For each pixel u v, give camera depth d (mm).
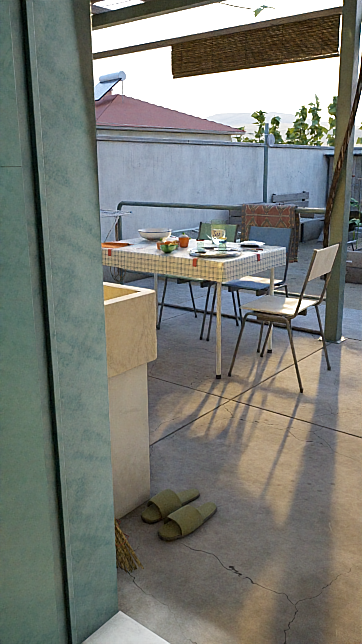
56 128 1239
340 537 2005
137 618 1654
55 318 1318
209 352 4017
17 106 1134
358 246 6864
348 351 4005
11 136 1068
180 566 1868
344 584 1780
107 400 1498
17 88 1128
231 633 1597
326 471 2439
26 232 1126
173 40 4695
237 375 3570
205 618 1651
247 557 1907
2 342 1124
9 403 1160
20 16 1109
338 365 3727
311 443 2686
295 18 4015
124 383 2024
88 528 1516
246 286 4017
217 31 4423
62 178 1273
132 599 1727
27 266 1140
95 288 1403
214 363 3792
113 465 2044
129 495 2142
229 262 3292
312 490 2297
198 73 4667
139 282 6474
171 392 3310
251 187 8234
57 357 1341
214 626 1622
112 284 2183
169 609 1686
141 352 2040
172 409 3077
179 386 3399
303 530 2046
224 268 3266
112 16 4917
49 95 1212
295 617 1652
